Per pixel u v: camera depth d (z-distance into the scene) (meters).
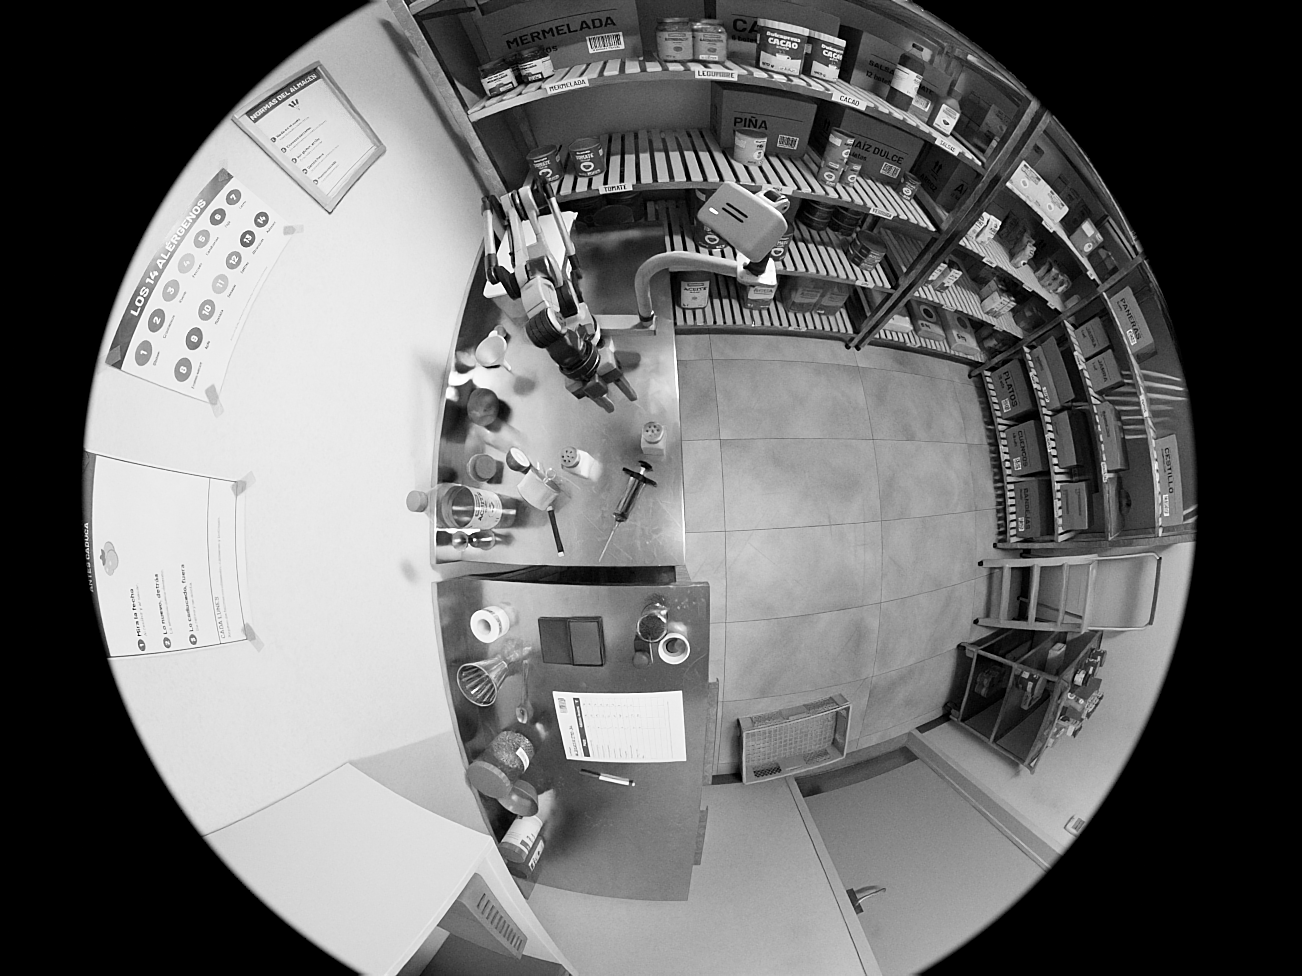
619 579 1.326
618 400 0.701
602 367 0.406
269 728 0.137
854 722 1.280
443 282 0.594
